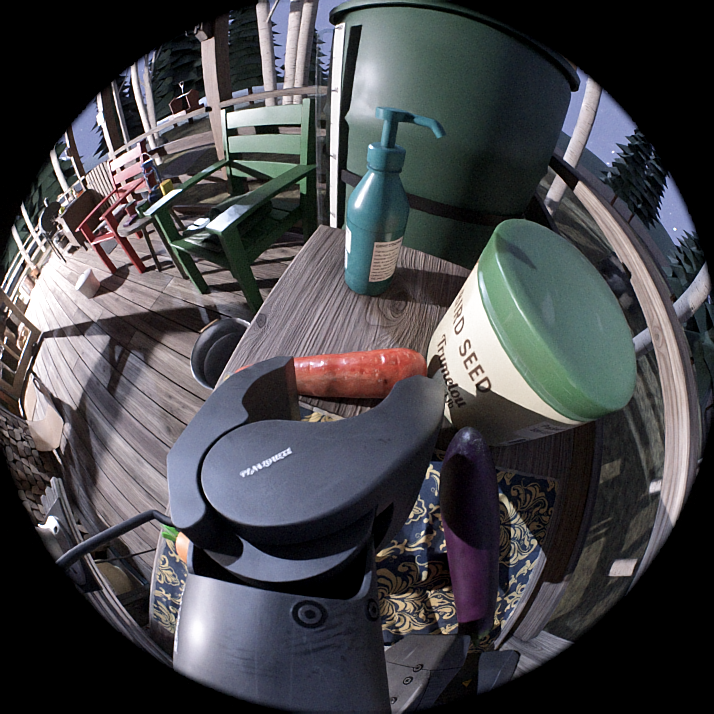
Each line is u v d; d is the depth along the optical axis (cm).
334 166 41.3
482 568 11.0
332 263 27.3
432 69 15.6
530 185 32.4
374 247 19.2
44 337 99.3
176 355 105.6
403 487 7.7
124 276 130.0
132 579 42.5
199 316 116.1
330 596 6.2
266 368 12.6
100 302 118.8
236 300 121.4
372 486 5.9
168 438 87.6
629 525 58.6
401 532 15.9
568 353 8.7
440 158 29.9
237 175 92.8
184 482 5.2
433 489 17.5
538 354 9.2
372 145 12.8
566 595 47.4
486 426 15.9
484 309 12.4
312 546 5.2
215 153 248.2
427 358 22.2
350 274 23.5
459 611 10.0
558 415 10.0
